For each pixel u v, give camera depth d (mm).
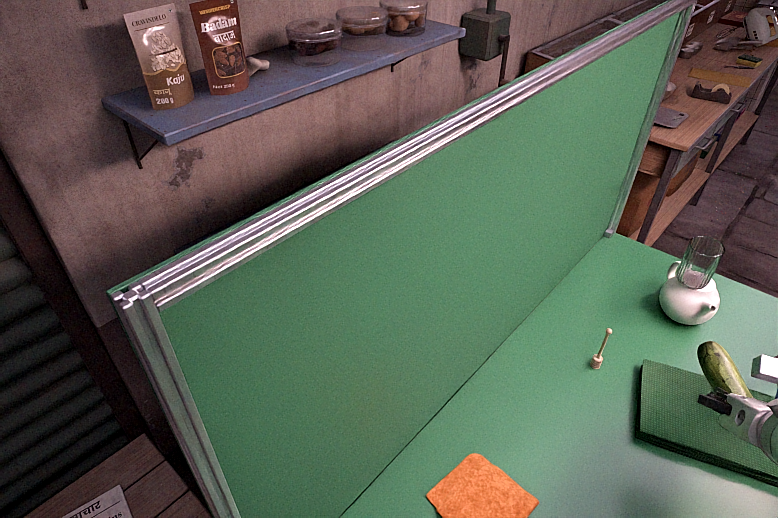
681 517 829
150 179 1173
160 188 1202
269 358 508
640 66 1021
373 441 802
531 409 986
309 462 668
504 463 901
